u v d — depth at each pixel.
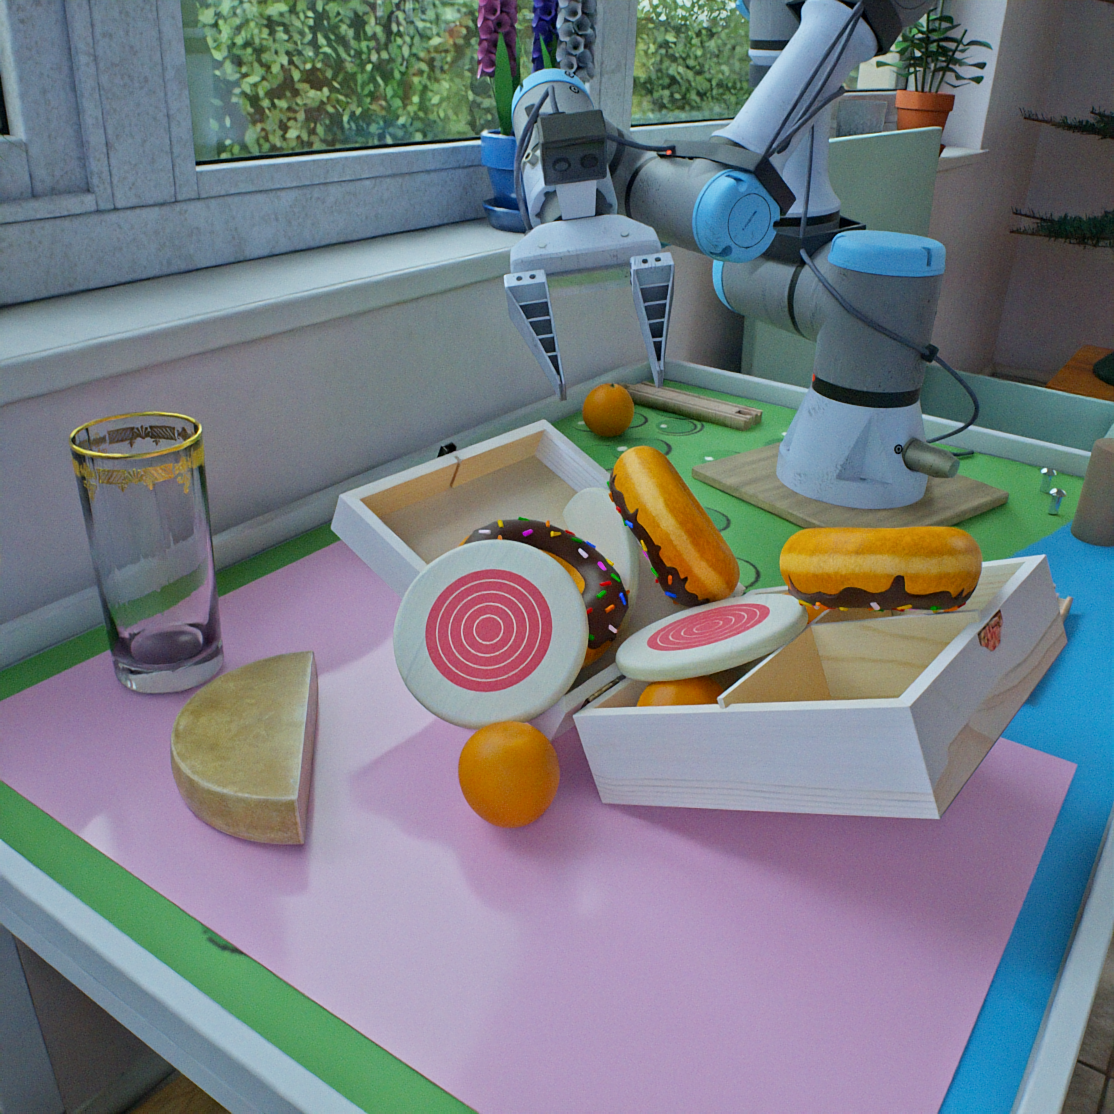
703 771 0.483
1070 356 2.856
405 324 0.899
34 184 0.728
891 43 0.748
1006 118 2.374
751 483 0.901
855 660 0.516
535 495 0.690
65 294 0.759
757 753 0.459
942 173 2.073
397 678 0.630
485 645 0.537
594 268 0.706
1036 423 1.888
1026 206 2.786
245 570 0.748
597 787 0.533
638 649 0.546
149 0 0.742
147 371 0.700
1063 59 2.613
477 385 1.008
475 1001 0.422
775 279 0.891
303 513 0.800
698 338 1.373
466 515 0.651
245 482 0.800
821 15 0.736
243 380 0.770
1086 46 2.574
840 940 0.458
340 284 0.815
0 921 0.468
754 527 0.847
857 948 0.454
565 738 0.583
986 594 0.550
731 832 0.519
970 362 2.748
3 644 0.620
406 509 0.636
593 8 0.962
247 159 0.880
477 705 0.526
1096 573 0.796
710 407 1.078
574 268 0.707
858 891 0.485
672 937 0.456
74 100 0.732
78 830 0.500
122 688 0.609
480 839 0.508
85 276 0.765
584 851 0.503
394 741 0.575
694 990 0.431
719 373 1.159
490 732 0.501
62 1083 0.812
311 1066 0.393
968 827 0.528
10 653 0.625
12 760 0.545
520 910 0.467
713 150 0.743
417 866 0.490
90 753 0.554
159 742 0.565
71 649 0.646
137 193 0.780
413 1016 0.414
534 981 0.432
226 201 0.848
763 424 1.074
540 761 0.493
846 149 1.475
